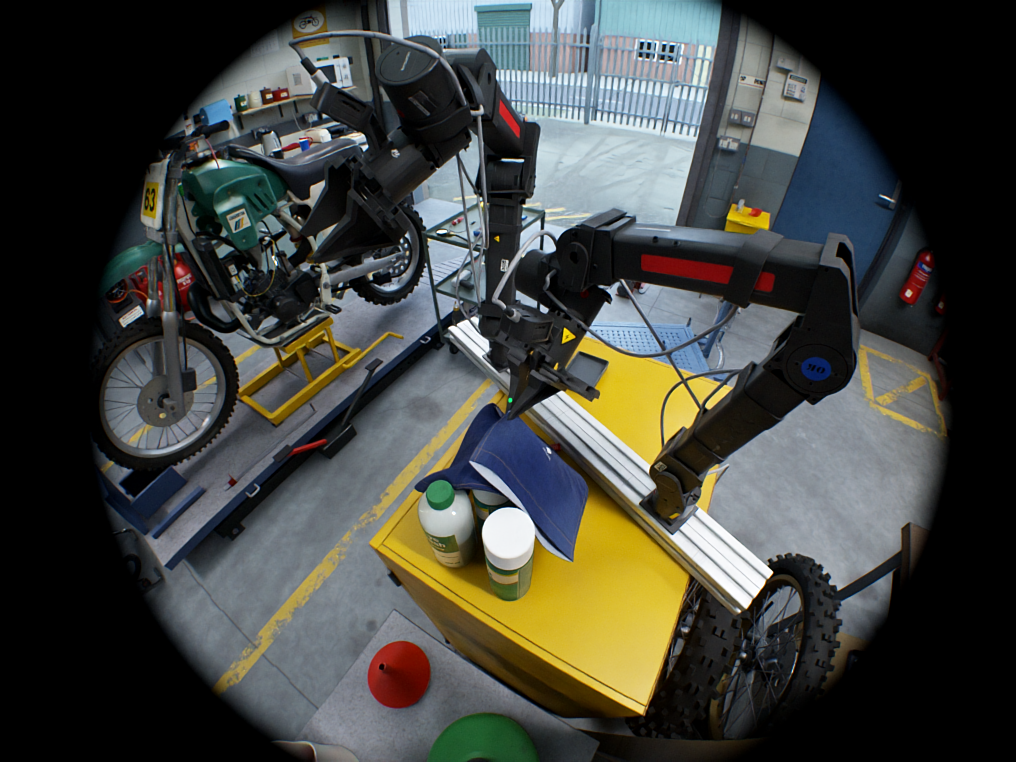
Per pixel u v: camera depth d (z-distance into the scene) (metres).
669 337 2.375
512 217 0.633
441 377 2.359
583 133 7.413
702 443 0.447
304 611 1.409
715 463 0.448
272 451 1.716
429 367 2.423
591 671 0.473
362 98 3.733
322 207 0.391
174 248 1.192
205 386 2.286
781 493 1.796
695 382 0.859
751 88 2.239
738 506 1.754
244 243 1.386
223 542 1.586
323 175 1.623
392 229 0.348
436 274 2.961
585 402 0.813
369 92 3.727
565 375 0.469
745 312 2.905
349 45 3.307
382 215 0.334
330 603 1.439
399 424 2.095
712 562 0.543
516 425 0.502
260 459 1.674
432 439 2.024
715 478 0.685
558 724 0.571
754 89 2.234
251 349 2.545
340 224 0.342
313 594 1.459
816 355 0.291
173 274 1.205
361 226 0.356
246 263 1.670
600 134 7.394
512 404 0.493
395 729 0.558
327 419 1.900
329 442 1.893
